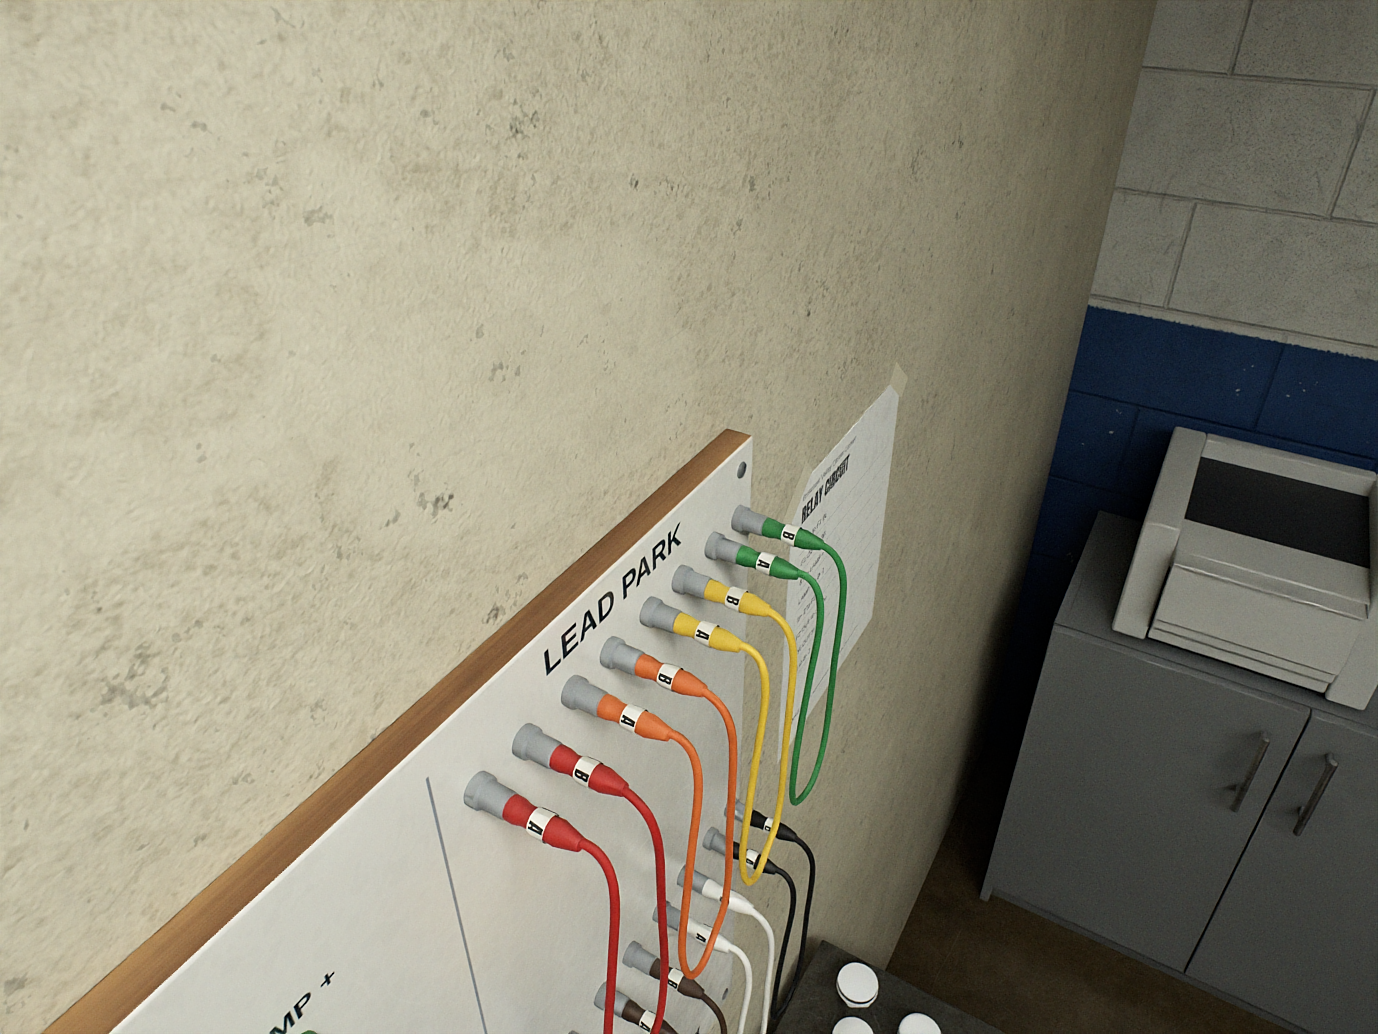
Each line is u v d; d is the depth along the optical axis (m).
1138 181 1.689
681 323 0.465
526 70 0.323
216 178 0.237
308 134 0.257
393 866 0.351
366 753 0.342
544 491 0.402
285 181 0.255
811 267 0.587
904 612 1.116
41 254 0.207
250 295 0.255
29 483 0.218
